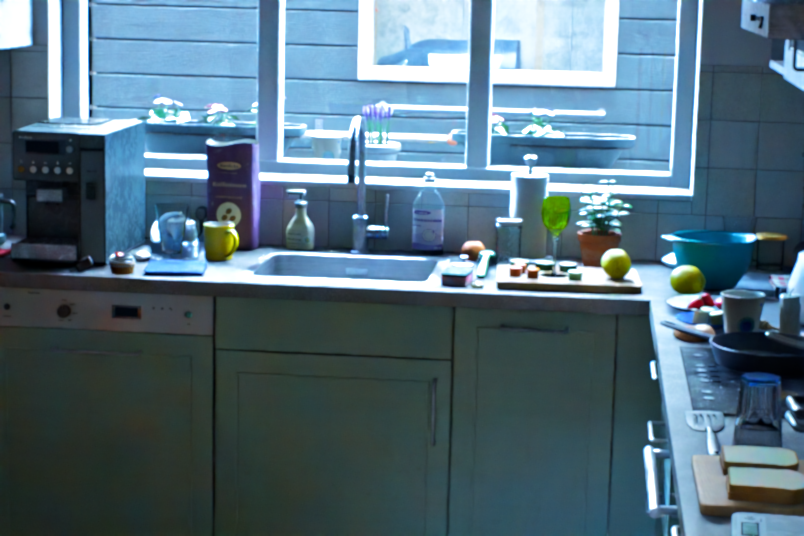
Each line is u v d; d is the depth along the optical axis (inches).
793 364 139.67
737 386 136.22
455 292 173.98
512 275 177.72
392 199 197.57
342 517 180.61
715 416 126.23
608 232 190.80
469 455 178.15
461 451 178.17
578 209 195.59
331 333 177.58
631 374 175.09
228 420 180.18
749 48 191.12
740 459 110.31
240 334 178.57
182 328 179.09
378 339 177.18
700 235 183.11
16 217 202.42
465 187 195.99
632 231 195.35
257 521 181.63
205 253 188.47
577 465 177.16
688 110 197.54
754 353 147.10
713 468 111.69
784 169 192.53
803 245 190.34
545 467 177.54
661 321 149.02
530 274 176.90
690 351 148.36
